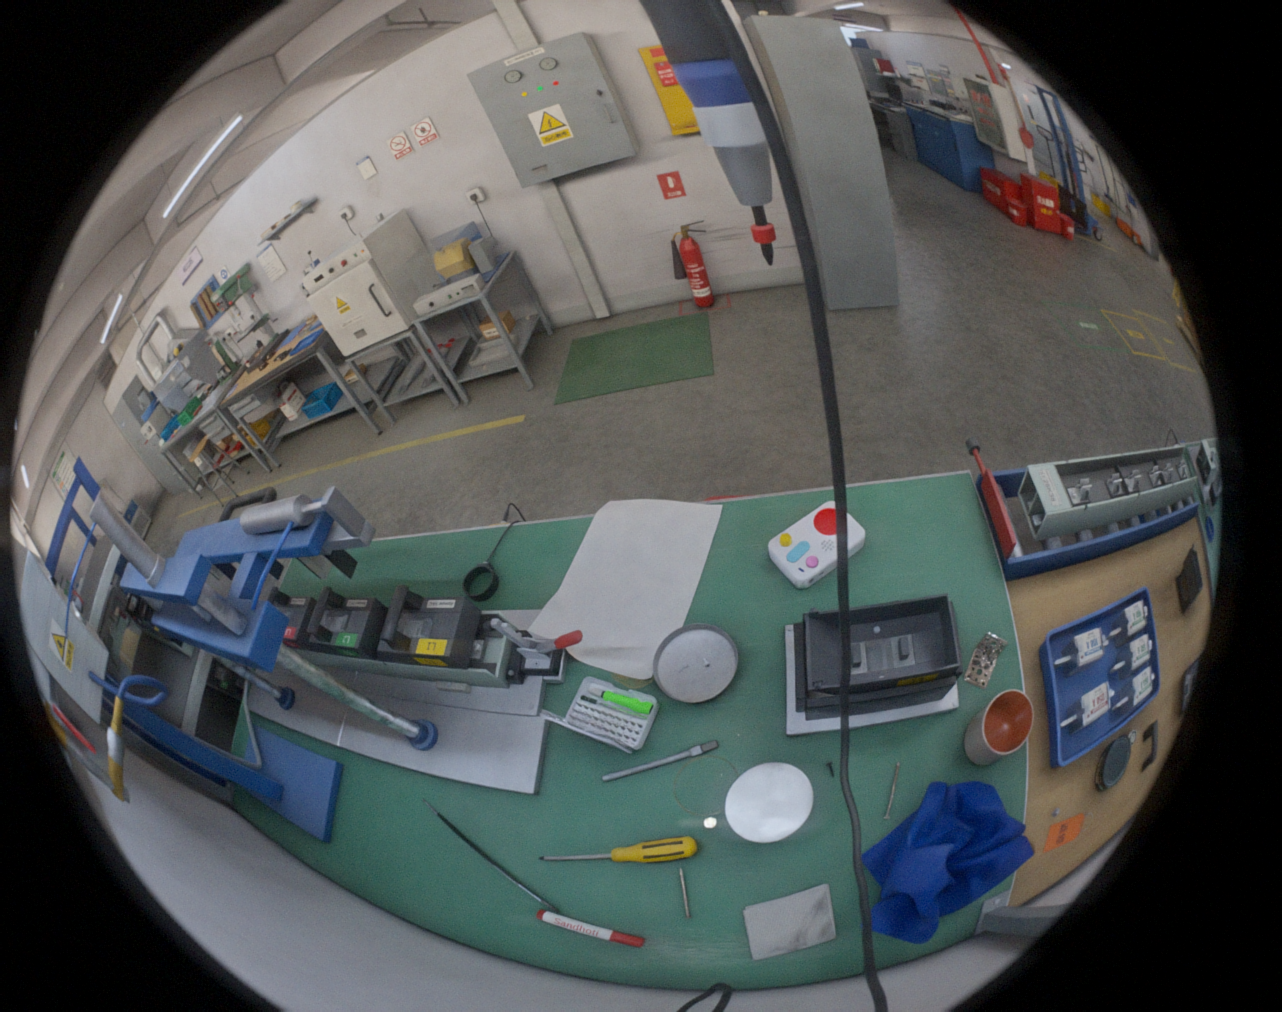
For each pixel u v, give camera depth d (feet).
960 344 6.256
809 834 1.481
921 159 12.439
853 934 1.087
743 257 8.292
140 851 0.363
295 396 10.874
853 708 1.614
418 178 7.323
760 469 6.075
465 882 1.696
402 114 6.091
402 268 7.789
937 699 1.562
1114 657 1.216
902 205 10.034
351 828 1.983
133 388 11.134
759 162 0.593
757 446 6.320
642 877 1.567
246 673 2.307
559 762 2.009
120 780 0.550
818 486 5.634
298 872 1.598
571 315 9.793
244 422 9.951
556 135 6.141
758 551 2.369
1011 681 1.485
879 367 6.501
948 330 6.530
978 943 0.623
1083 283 6.108
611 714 2.007
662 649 2.152
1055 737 1.182
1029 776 1.201
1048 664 1.403
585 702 2.119
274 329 10.218
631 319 9.320
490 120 5.885
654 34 4.831
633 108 6.163
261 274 8.796
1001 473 2.018
